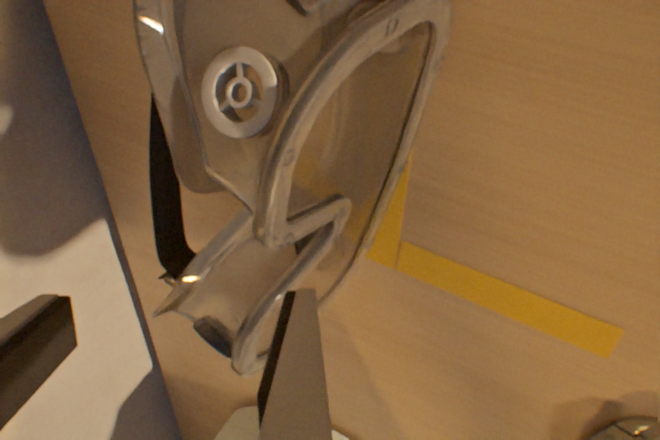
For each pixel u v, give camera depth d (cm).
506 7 19.1
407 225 26.9
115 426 49.9
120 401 49.2
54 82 32.9
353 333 34.0
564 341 26.7
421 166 24.5
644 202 20.9
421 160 24.3
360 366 35.7
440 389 33.3
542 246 24.1
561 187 22.1
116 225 41.1
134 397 50.8
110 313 44.0
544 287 25.3
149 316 45.3
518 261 25.1
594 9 18.0
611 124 19.8
